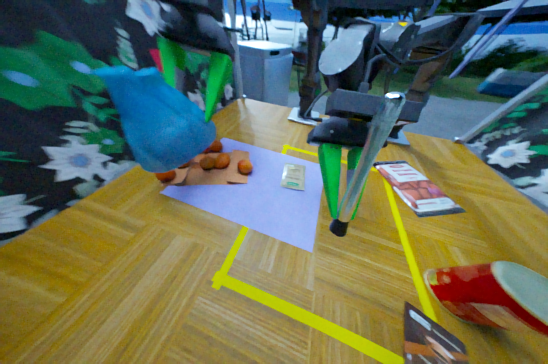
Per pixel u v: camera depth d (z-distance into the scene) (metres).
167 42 0.262
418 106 0.188
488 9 5.276
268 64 1.687
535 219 0.411
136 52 0.387
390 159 0.553
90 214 0.327
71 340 0.211
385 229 0.354
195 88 0.564
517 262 0.329
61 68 0.292
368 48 0.197
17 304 0.233
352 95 0.178
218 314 0.232
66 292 0.242
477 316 0.228
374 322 0.241
